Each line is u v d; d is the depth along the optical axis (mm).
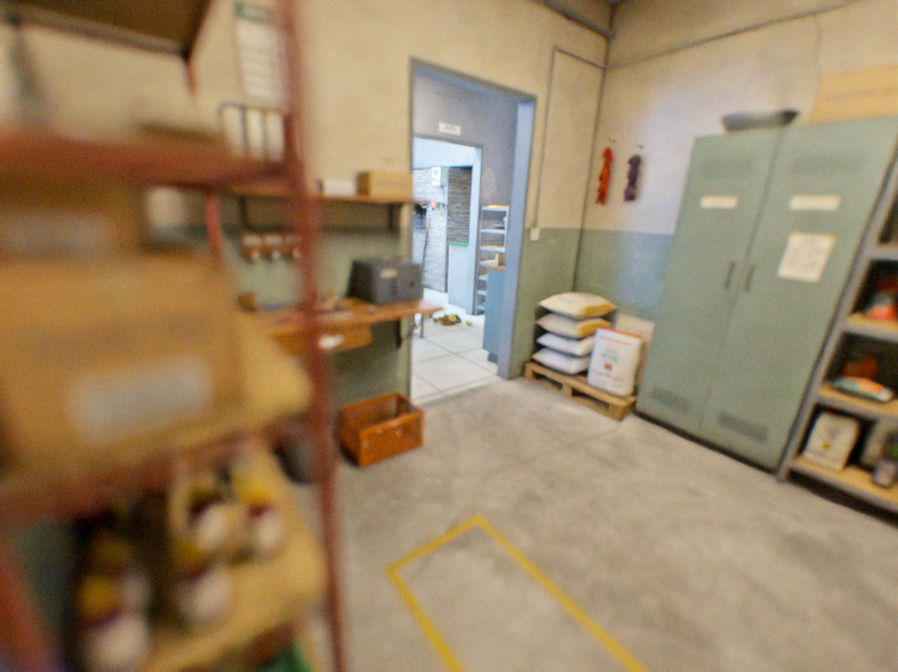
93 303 454
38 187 427
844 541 1727
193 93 1146
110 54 1367
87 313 453
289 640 1054
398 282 1999
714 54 2366
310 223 526
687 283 2296
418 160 6702
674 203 2679
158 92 1469
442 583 1457
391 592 1415
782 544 1698
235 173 469
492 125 4565
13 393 429
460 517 1774
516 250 2922
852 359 2006
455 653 1228
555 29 2533
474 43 2209
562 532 1714
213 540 825
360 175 1936
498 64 2344
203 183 1220
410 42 1989
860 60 1908
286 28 450
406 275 2062
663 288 2410
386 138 2051
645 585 1482
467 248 5266
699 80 2449
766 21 2139
